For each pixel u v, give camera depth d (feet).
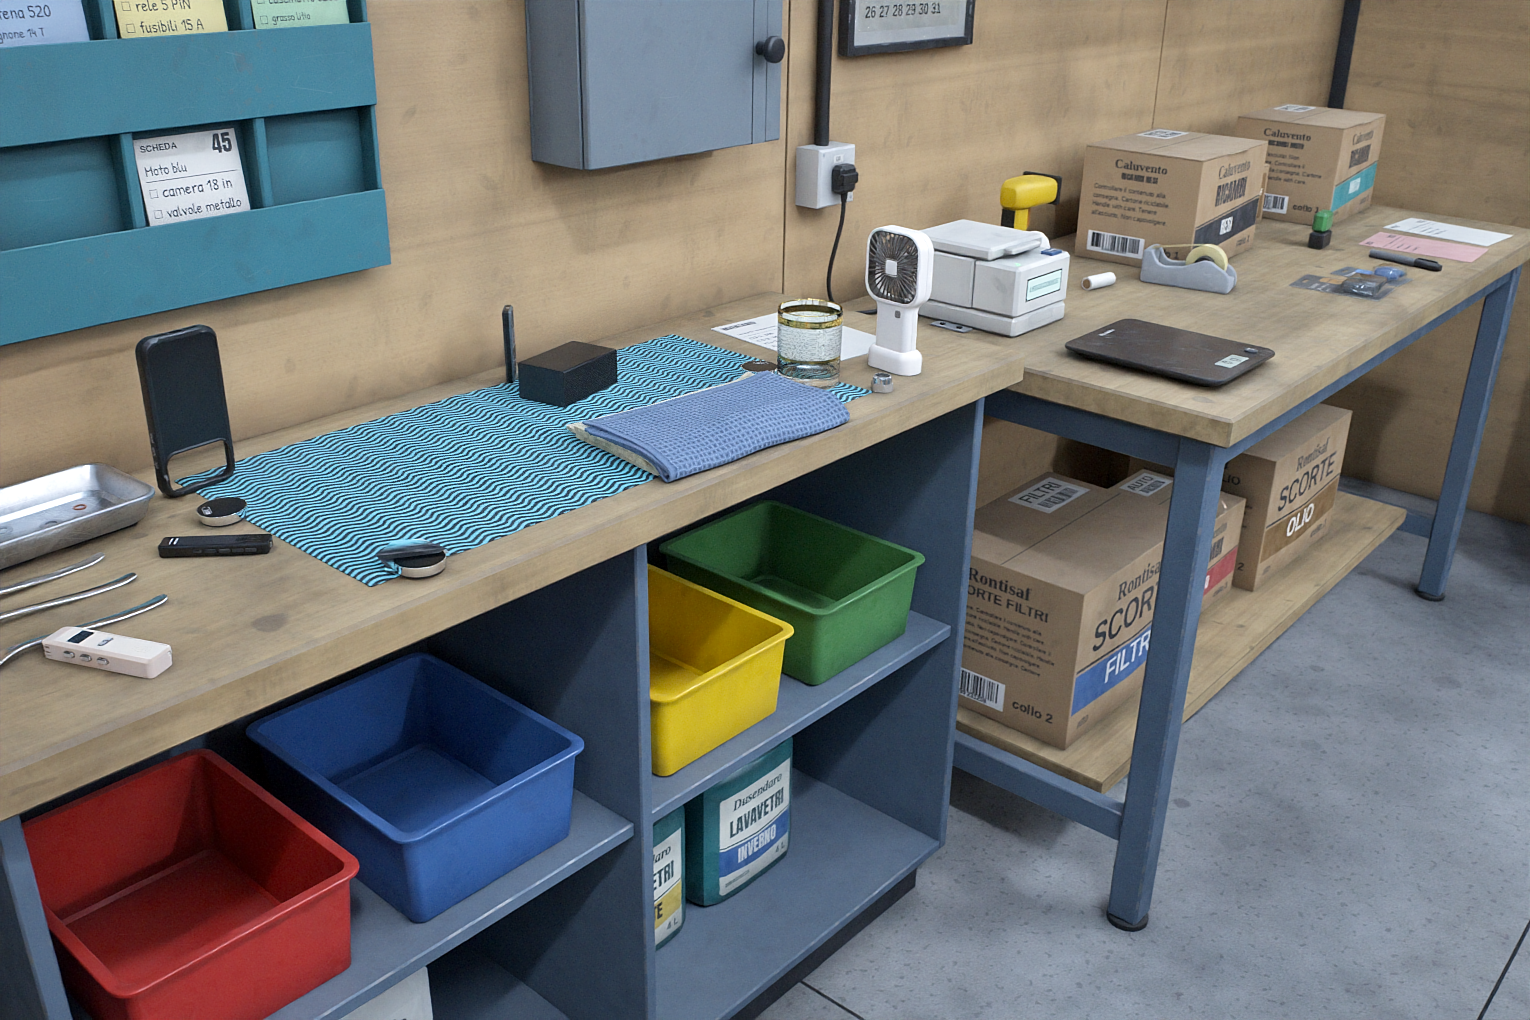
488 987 5.936
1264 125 9.211
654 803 5.150
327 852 4.239
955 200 7.765
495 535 4.087
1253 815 7.823
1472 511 11.903
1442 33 10.954
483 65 5.114
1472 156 11.085
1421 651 9.606
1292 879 7.305
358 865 4.173
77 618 3.574
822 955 6.641
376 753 5.283
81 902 4.484
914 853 6.845
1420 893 7.209
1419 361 11.854
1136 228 7.945
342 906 4.184
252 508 4.230
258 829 4.531
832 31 6.453
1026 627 7.146
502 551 3.995
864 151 7.008
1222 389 5.999
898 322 5.501
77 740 3.071
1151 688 6.399
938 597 6.469
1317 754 8.403
